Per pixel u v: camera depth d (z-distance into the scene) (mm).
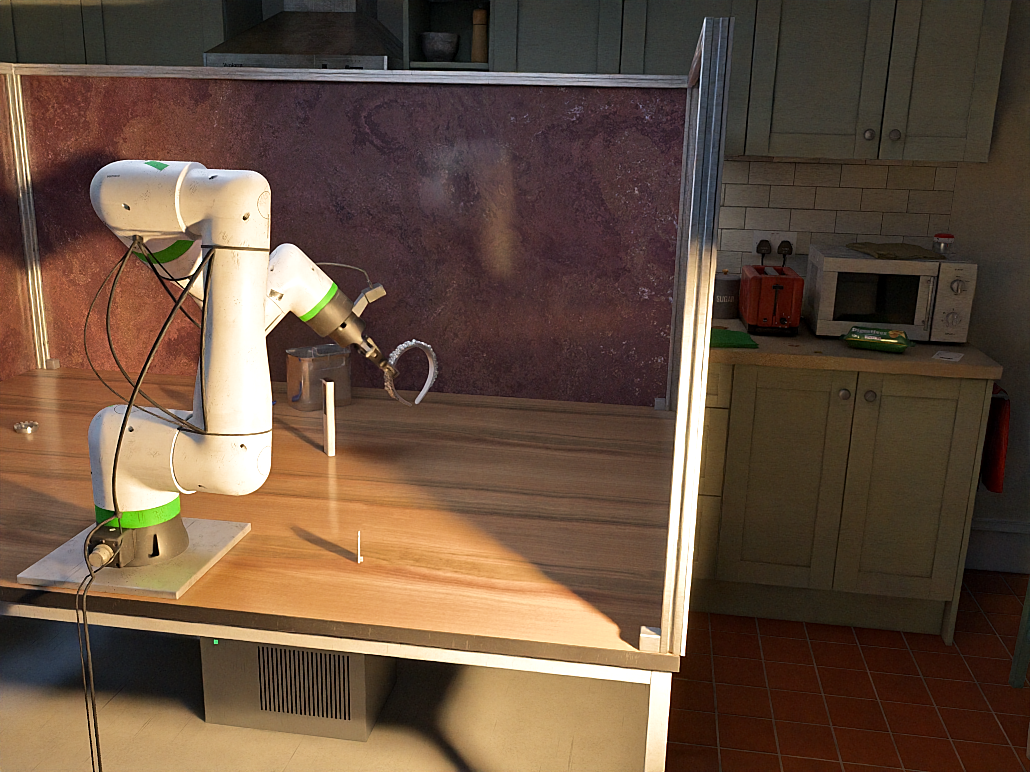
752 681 2766
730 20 1162
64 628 2514
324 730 2090
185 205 1482
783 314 3015
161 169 1494
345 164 2598
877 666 2861
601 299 2584
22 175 2719
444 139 2540
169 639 2474
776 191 3296
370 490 1983
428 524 1822
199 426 1516
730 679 2773
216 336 1500
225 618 1491
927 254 2981
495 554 1702
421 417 2487
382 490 1985
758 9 2874
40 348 2850
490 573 1629
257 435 1530
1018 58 3086
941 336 2945
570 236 2554
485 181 2552
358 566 1642
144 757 2015
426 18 3273
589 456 2224
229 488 1532
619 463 2183
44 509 1844
